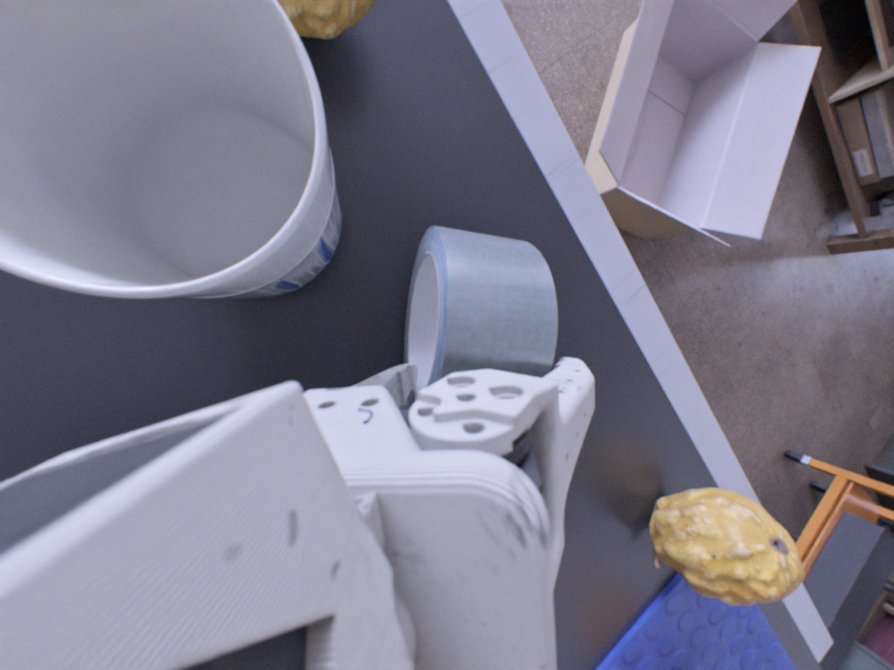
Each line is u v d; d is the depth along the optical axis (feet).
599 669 0.784
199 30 0.286
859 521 4.071
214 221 0.435
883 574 4.001
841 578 3.904
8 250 0.205
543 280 0.347
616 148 2.622
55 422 0.439
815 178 4.460
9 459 0.429
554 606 0.730
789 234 4.428
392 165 0.530
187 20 0.277
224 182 0.434
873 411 5.493
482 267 0.329
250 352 0.498
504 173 0.588
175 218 0.419
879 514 4.475
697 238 3.954
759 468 4.769
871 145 3.818
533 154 0.612
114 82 0.310
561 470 0.214
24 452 0.433
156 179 0.402
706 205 3.150
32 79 0.259
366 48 0.501
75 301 0.432
